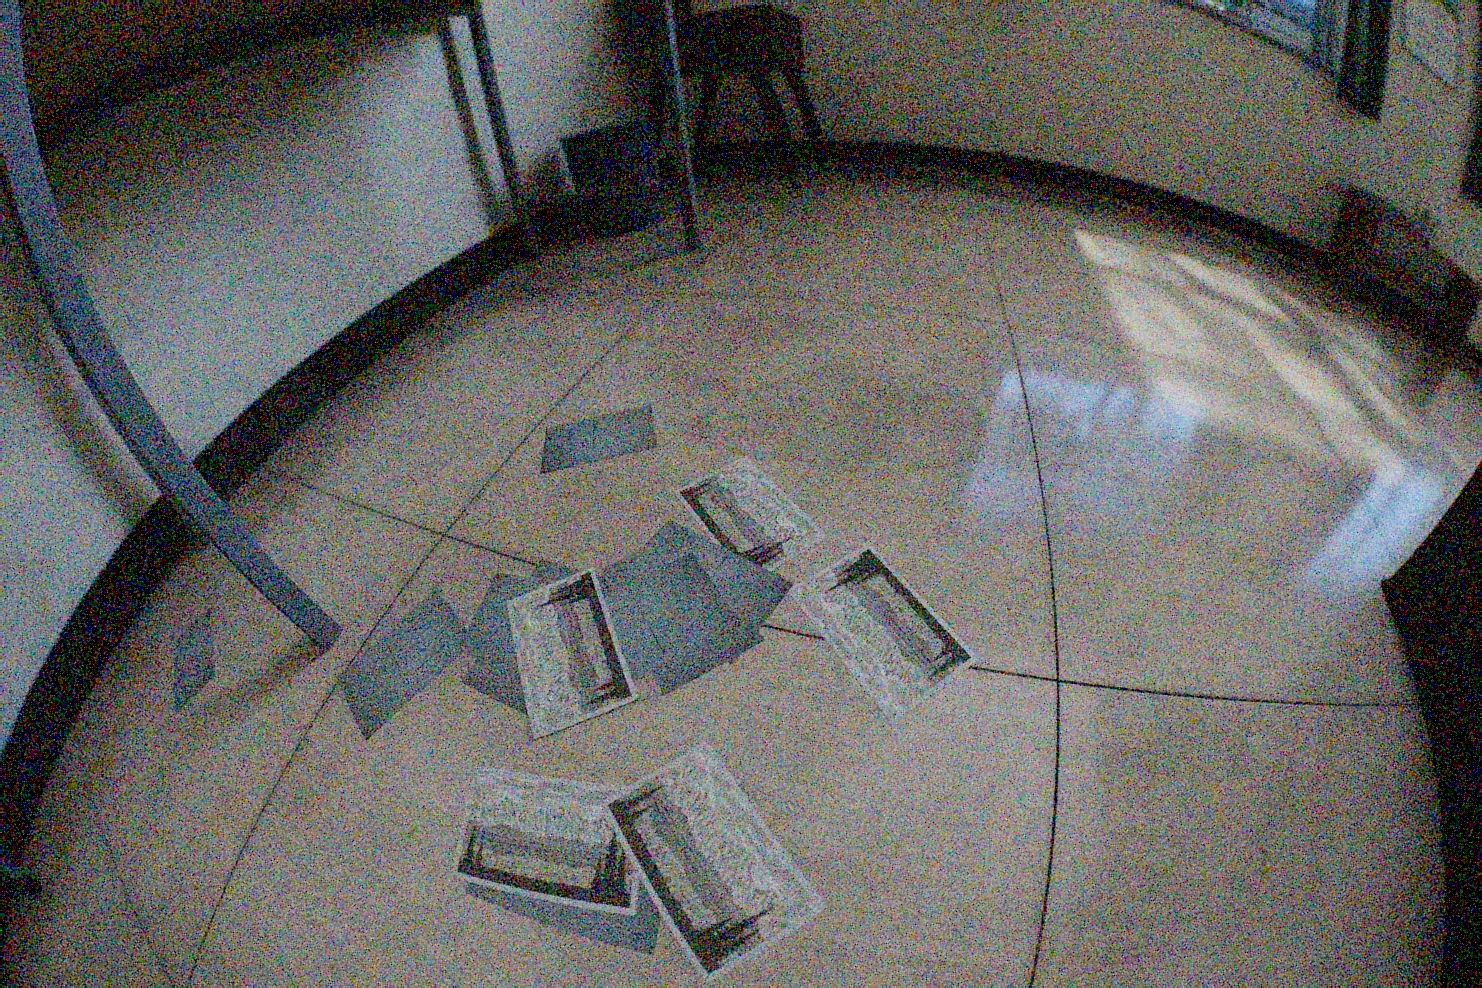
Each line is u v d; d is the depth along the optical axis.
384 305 0.852
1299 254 1.249
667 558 0.441
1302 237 1.196
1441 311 0.754
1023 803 0.265
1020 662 0.338
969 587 0.392
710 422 0.579
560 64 1.097
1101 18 1.066
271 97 0.450
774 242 1.051
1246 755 0.239
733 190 1.531
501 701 0.350
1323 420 0.502
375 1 0.485
